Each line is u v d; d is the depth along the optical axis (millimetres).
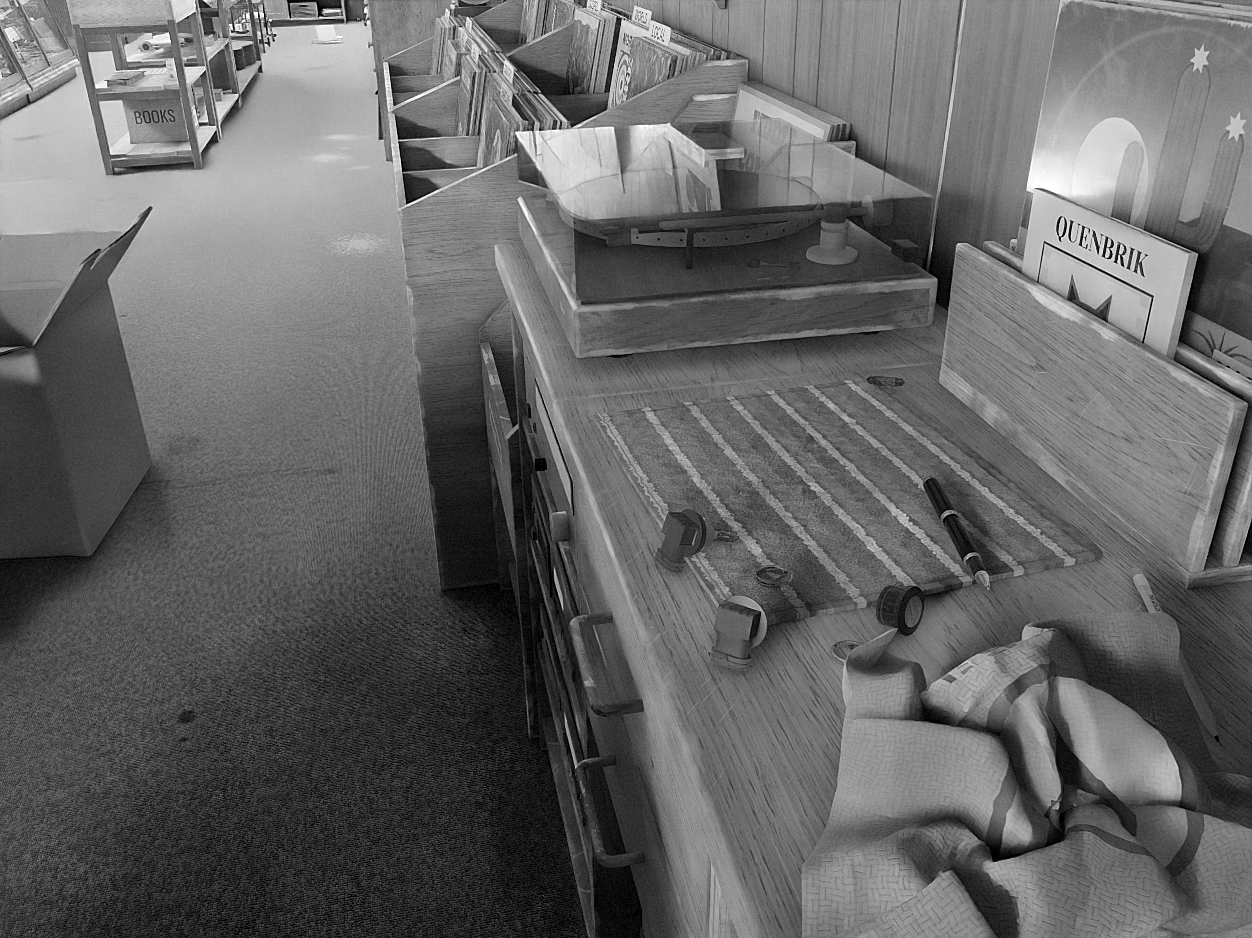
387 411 3027
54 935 1492
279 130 6879
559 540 1171
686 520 718
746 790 546
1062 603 685
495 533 2176
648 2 2533
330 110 7516
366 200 5194
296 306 3835
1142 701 545
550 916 1511
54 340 2240
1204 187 705
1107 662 550
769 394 970
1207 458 662
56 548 2352
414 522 2482
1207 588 696
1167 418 694
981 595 694
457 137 2506
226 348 3482
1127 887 428
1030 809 482
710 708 602
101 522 2428
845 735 520
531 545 1608
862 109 1451
